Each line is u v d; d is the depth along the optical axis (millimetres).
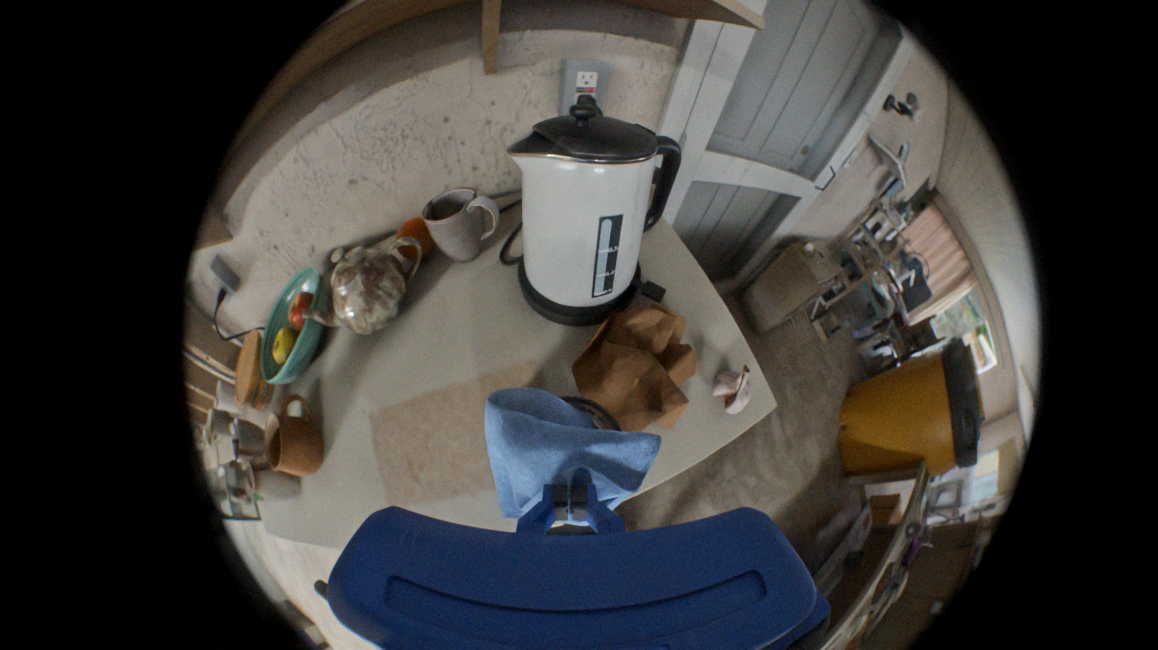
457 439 239
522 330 309
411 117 185
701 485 1063
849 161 558
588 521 115
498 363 286
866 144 450
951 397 388
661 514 981
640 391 258
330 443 178
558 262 236
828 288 1243
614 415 279
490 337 298
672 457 272
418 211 351
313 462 134
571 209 182
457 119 238
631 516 962
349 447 189
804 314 1710
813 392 1402
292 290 192
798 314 1690
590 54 212
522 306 323
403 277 265
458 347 284
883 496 936
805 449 1211
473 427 249
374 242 336
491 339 297
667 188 277
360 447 195
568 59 193
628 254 254
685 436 285
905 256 1946
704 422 296
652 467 264
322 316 183
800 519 1000
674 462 270
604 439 148
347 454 183
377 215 294
